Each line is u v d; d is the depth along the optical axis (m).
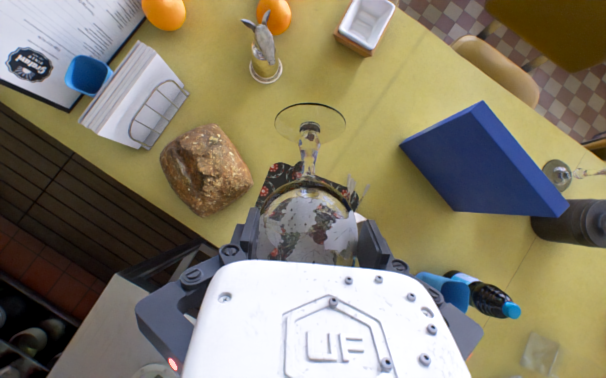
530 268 0.629
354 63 0.614
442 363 0.092
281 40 0.601
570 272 0.638
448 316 0.137
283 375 0.081
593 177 0.656
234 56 0.589
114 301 0.686
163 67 0.481
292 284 0.113
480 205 0.517
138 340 0.686
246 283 0.111
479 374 0.606
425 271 0.606
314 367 0.085
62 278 1.395
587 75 1.739
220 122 0.580
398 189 0.609
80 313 1.395
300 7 0.608
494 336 0.613
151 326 0.111
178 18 0.532
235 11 0.594
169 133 0.569
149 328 0.111
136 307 0.118
